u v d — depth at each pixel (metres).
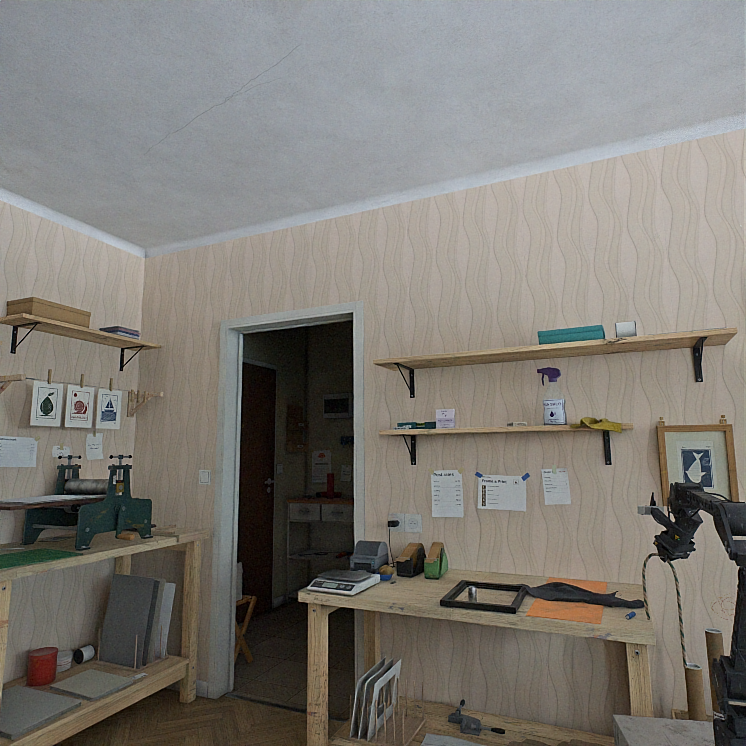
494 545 2.338
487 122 2.167
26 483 2.705
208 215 2.984
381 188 2.698
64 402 2.923
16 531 2.644
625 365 2.215
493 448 2.396
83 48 1.754
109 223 3.075
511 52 1.789
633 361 2.205
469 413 2.463
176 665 2.721
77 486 2.665
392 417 2.621
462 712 2.233
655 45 1.764
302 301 2.936
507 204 2.521
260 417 4.473
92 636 2.975
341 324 5.153
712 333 1.892
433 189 2.681
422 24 1.668
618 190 2.320
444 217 2.647
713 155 2.183
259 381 4.496
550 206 2.434
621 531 2.140
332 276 2.876
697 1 1.592
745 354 2.045
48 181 2.599
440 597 1.922
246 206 2.880
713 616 1.978
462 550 2.393
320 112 2.093
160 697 2.844
